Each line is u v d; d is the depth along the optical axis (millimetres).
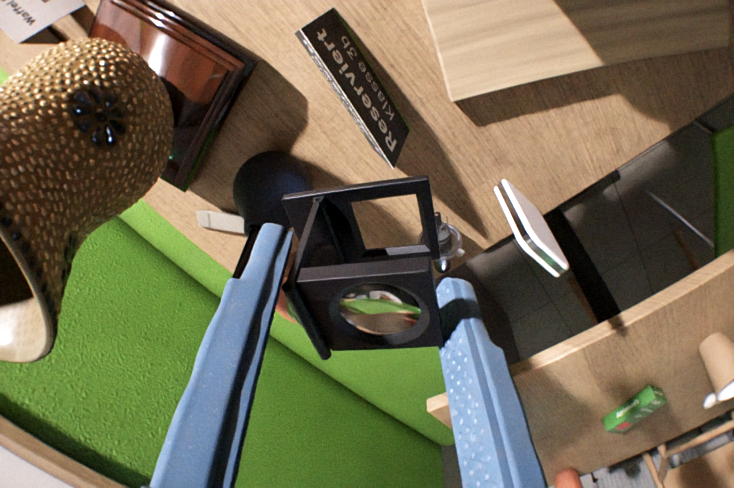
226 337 88
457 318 131
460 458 101
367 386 1061
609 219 1246
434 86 312
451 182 366
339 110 327
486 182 365
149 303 717
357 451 973
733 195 660
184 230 408
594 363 541
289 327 918
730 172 628
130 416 568
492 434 92
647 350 526
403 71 305
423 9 274
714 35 243
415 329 130
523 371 555
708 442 2063
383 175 364
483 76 290
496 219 390
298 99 321
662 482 1011
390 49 294
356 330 135
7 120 126
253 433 756
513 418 98
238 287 103
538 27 262
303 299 122
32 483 417
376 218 393
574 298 1479
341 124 335
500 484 81
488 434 93
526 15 258
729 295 454
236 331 91
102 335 600
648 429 707
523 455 88
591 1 245
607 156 341
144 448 557
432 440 1273
